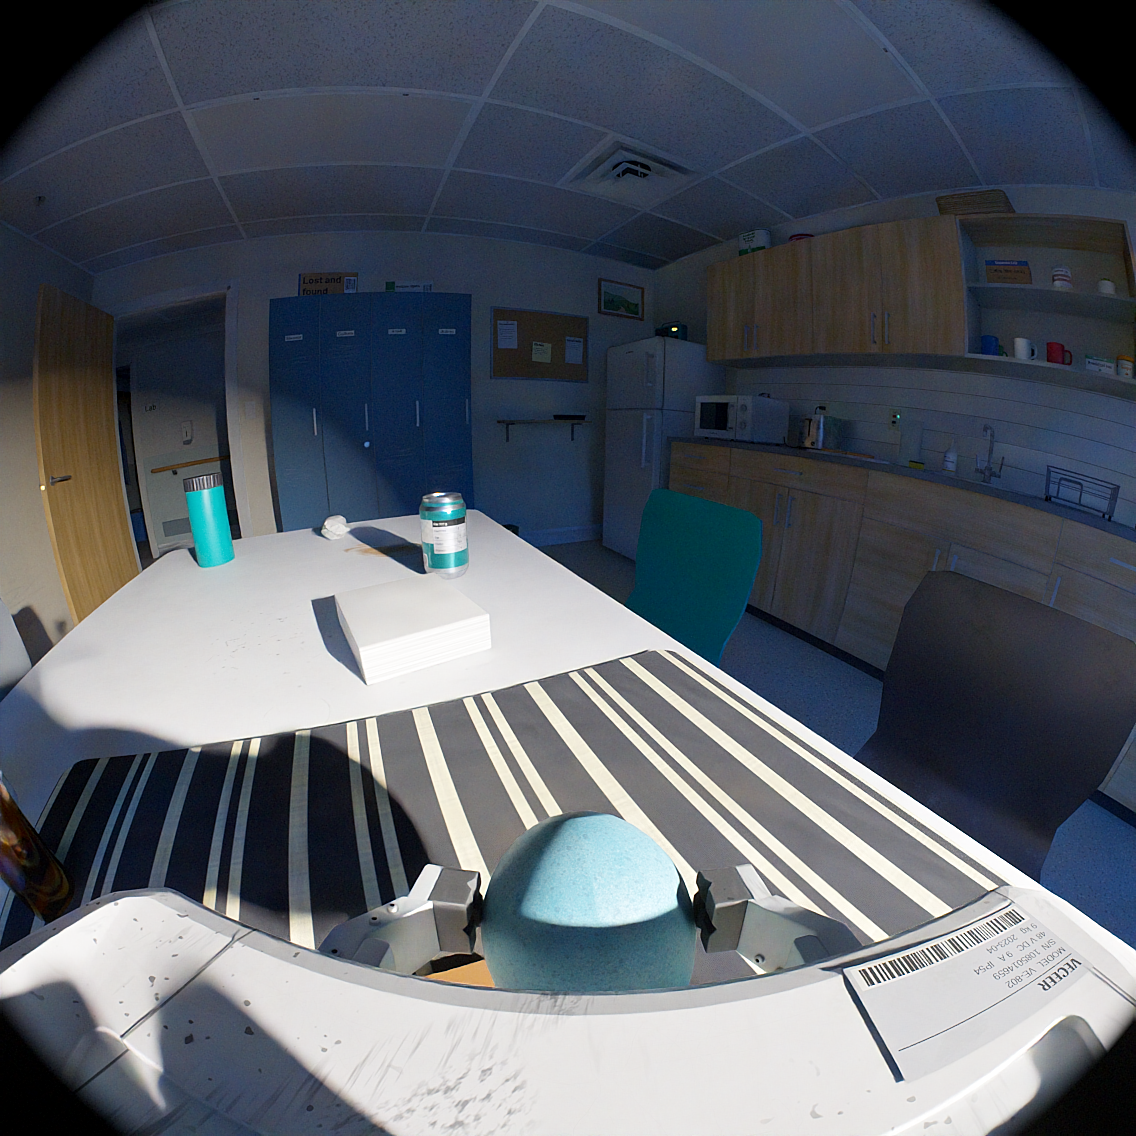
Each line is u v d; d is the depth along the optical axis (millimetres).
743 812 215
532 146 1395
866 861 168
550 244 2637
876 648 1520
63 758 175
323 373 2004
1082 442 892
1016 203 737
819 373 2073
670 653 395
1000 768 380
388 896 162
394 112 1005
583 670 368
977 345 1175
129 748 213
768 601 2052
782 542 1922
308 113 856
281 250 1900
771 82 773
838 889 156
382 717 295
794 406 2287
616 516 3109
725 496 2216
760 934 73
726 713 306
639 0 489
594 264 2879
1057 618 331
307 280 1825
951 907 124
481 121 1169
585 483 3487
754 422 2134
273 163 1107
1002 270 873
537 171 1630
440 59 747
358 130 1068
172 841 154
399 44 626
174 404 2908
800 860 178
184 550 750
